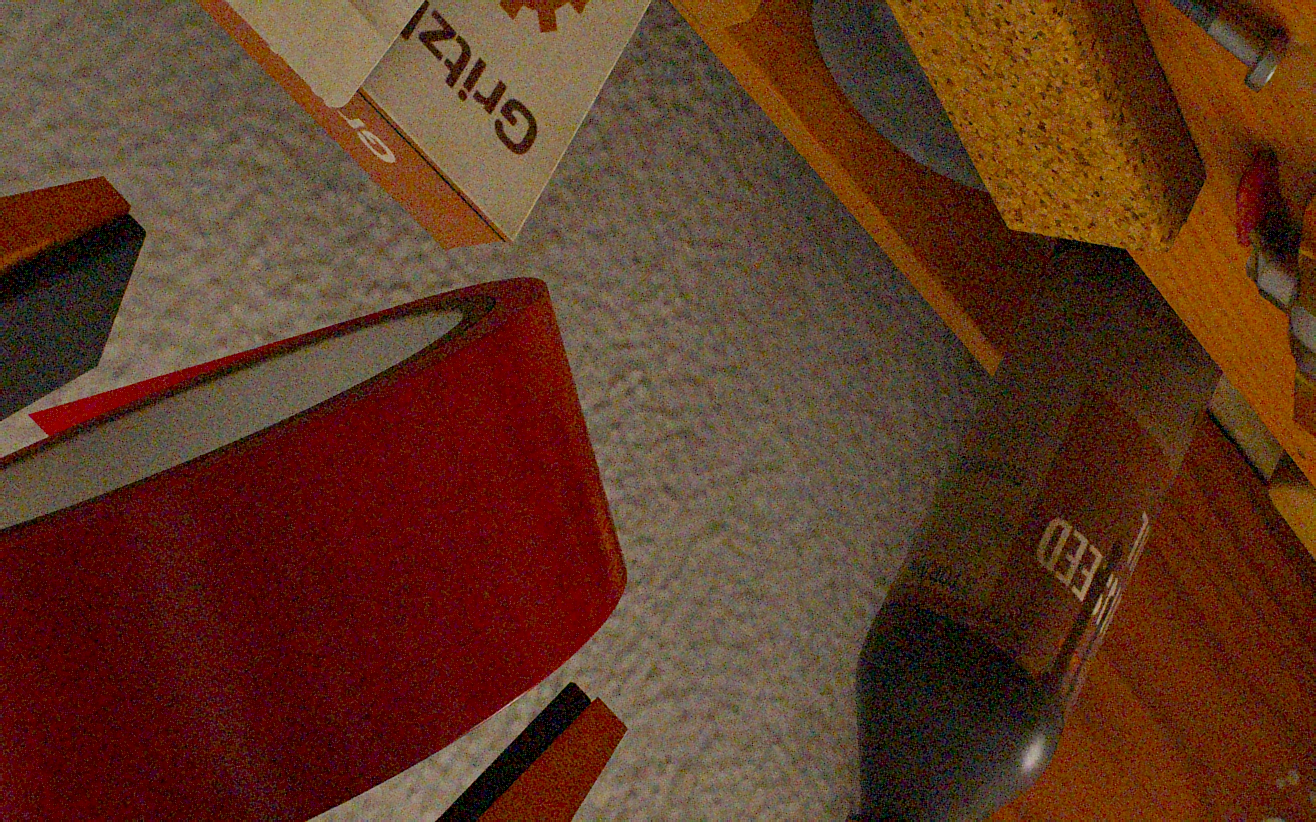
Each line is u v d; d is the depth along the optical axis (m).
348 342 0.161
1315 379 0.616
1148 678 0.853
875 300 0.831
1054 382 0.728
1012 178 0.634
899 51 0.759
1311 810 0.904
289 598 0.118
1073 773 0.847
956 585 0.704
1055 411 0.723
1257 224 0.612
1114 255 0.744
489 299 0.146
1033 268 0.817
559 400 0.136
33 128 0.647
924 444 0.849
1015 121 0.608
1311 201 0.587
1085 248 0.753
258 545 0.117
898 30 0.750
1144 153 0.600
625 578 0.143
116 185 0.659
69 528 0.115
